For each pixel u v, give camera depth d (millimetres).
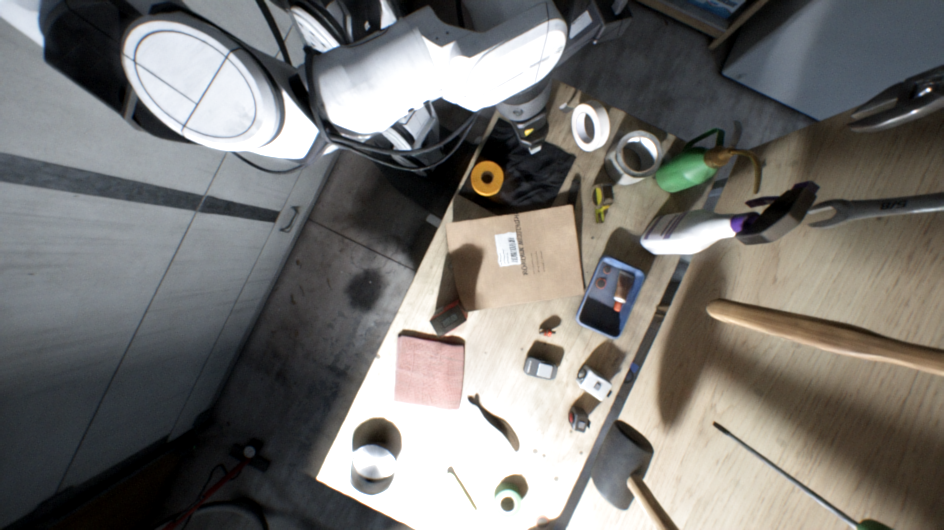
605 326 510
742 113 1437
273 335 1403
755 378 298
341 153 1433
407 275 1412
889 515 183
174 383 1096
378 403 507
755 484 257
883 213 214
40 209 579
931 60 1001
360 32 451
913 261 226
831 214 301
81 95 564
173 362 1049
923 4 887
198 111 153
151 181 738
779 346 291
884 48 1031
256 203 1083
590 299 511
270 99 162
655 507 274
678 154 474
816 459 227
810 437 237
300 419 1389
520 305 513
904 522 176
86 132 593
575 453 503
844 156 315
